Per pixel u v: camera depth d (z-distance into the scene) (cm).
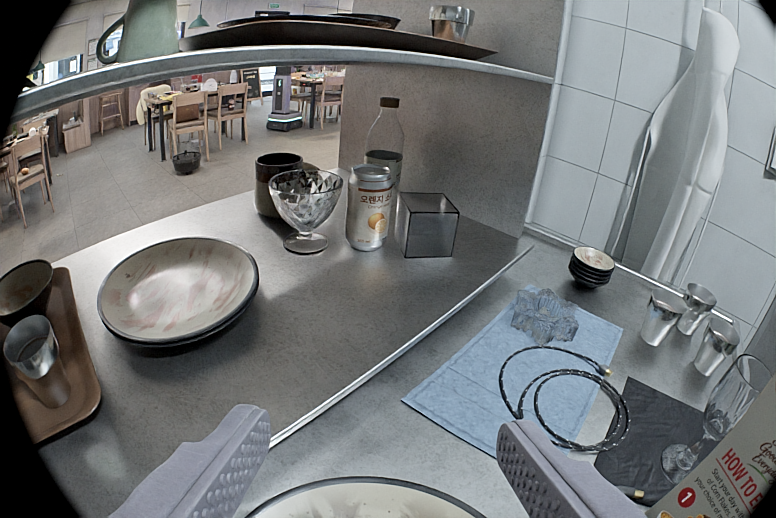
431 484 32.5
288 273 51.8
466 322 55.7
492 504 30.7
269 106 707.7
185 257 48.0
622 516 5.5
